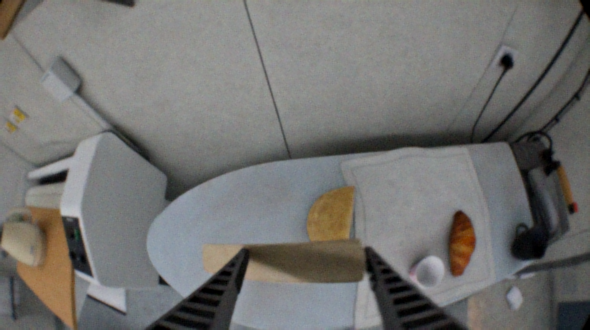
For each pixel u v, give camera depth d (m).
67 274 0.354
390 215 0.438
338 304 0.376
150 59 0.369
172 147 0.703
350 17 0.327
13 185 0.499
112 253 0.442
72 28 0.220
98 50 0.300
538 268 0.418
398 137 0.706
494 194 0.404
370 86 0.494
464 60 0.374
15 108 0.302
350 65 0.437
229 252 0.165
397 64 0.423
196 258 0.452
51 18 0.168
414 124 0.634
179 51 0.369
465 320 0.863
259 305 0.394
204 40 0.357
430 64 0.408
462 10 0.257
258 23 0.338
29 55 0.200
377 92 0.512
